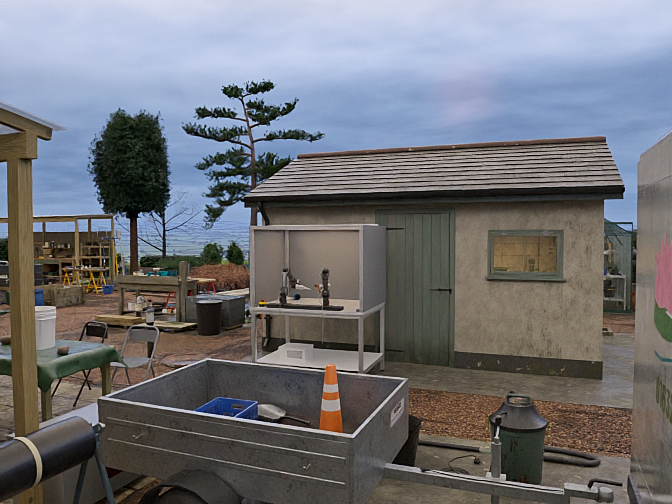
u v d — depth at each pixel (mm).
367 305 5876
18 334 2771
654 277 1847
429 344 6925
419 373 6562
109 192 22418
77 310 12011
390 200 6867
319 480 2416
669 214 1636
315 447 2424
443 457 4065
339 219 7346
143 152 22336
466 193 6408
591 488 2478
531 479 3455
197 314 9065
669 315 1619
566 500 2492
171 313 10011
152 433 2772
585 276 6223
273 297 6767
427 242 6892
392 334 7105
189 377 3649
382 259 6501
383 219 7100
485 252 6641
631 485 2126
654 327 1834
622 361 7051
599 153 7042
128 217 23081
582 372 6255
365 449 2516
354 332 7318
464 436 4489
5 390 5757
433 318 6895
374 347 7206
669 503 1548
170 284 9867
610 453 4079
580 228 6227
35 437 2129
